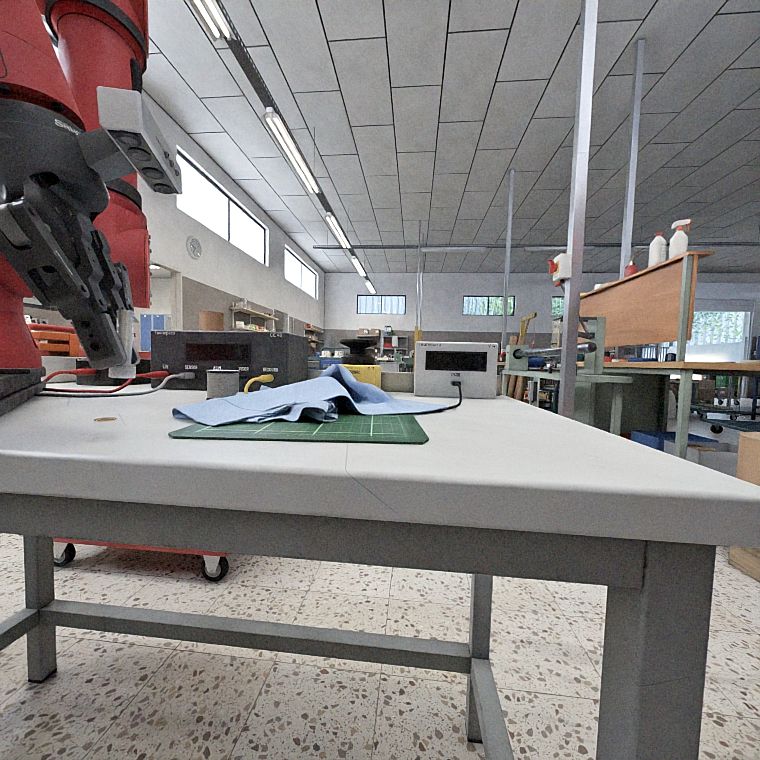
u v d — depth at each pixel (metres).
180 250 4.885
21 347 0.436
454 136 4.844
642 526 0.189
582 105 1.816
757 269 10.692
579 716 0.830
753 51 3.446
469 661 0.756
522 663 0.974
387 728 0.791
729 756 0.752
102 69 0.477
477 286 11.949
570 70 3.720
